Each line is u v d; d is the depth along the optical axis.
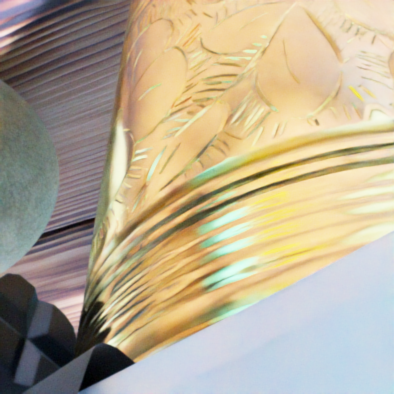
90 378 0.067
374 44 0.105
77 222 0.287
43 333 0.116
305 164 0.089
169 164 0.102
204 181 0.095
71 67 0.228
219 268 0.083
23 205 0.194
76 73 0.230
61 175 0.265
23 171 0.193
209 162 0.096
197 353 0.053
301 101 0.097
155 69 0.122
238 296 0.079
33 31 0.216
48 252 0.299
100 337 0.094
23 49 0.221
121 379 0.057
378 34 0.108
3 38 0.217
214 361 0.050
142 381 0.054
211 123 0.102
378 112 0.093
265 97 0.100
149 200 0.100
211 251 0.085
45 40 0.219
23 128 0.197
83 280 0.316
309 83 0.099
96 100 0.239
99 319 0.097
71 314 0.336
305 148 0.090
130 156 0.113
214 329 0.054
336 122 0.093
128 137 0.118
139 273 0.093
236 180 0.091
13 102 0.200
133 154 0.113
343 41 0.106
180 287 0.085
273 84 0.101
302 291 0.051
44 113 0.241
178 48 0.121
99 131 0.250
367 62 0.102
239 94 0.103
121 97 0.132
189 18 0.125
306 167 0.088
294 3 0.115
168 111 0.111
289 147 0.092
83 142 0.253
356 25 0.109
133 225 0.101
